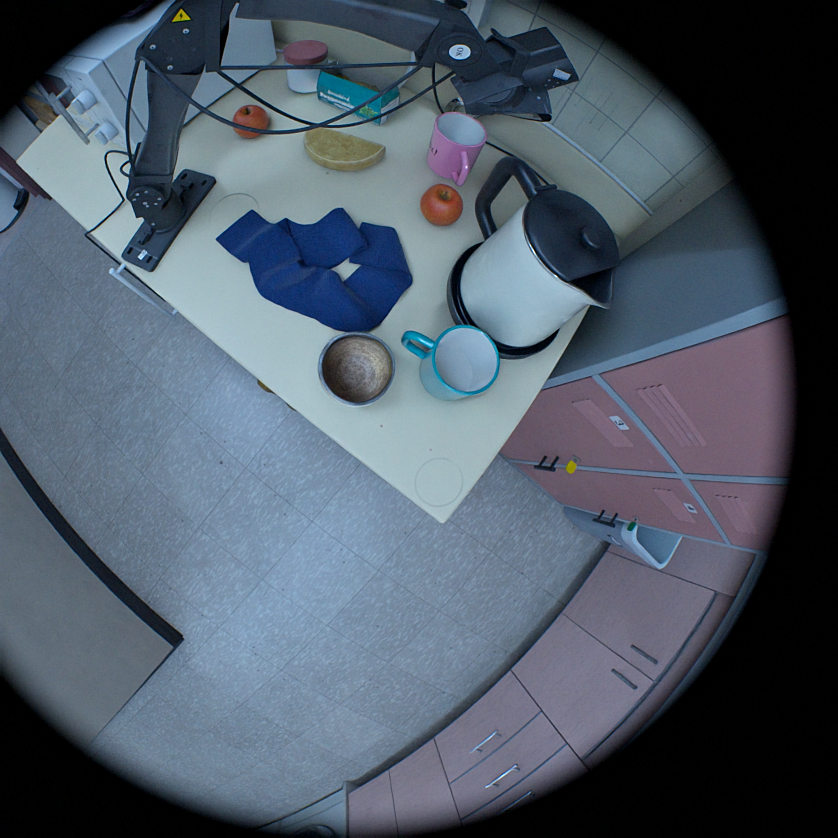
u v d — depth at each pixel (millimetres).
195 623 1349
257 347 542
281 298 546
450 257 559
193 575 1372
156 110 293
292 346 543
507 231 380
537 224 334
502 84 297
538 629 1357
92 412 1432
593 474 832
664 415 429
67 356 1455
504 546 1398
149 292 1486
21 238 1522
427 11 213
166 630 1303
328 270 534
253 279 550
